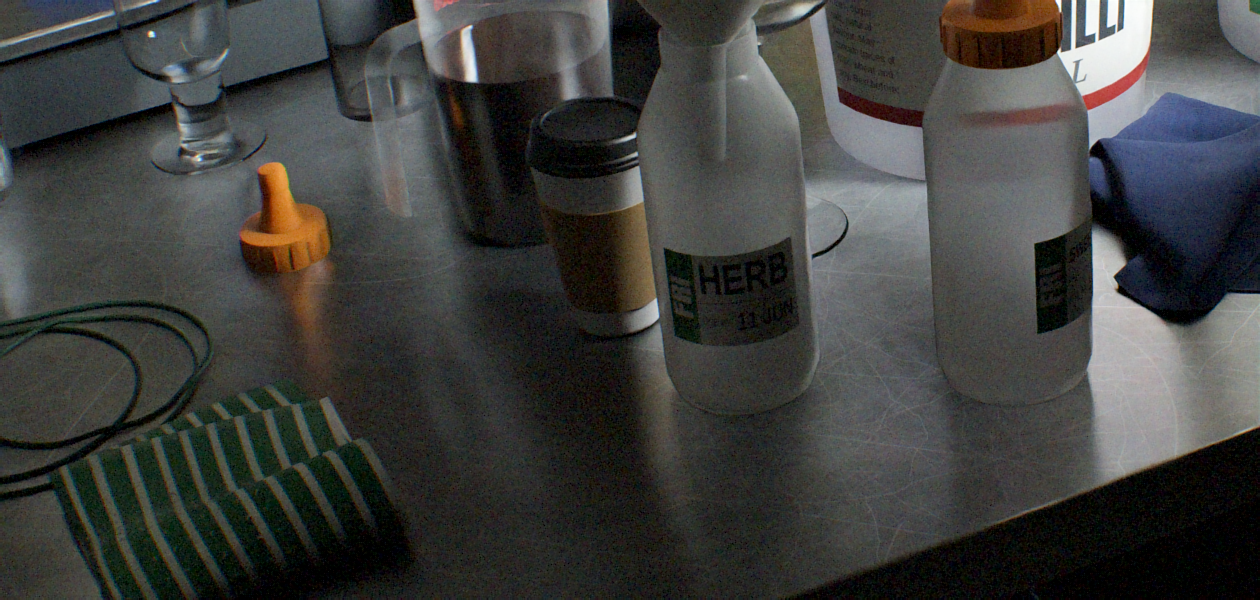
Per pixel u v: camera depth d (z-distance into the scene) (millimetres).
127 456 883
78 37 1221
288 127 1250
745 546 850
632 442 923
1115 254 1053
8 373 996
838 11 1114
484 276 1068
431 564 845
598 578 834
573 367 983
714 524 864
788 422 932
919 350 981
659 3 850
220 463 878
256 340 1019
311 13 1298
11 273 1095
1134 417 919
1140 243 1061
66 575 839
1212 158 1102
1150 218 1039
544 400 958
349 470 833
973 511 863
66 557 851
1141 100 1177
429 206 1143
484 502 885
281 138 1236
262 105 1283
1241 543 1088
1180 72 1247
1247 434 904
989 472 888
